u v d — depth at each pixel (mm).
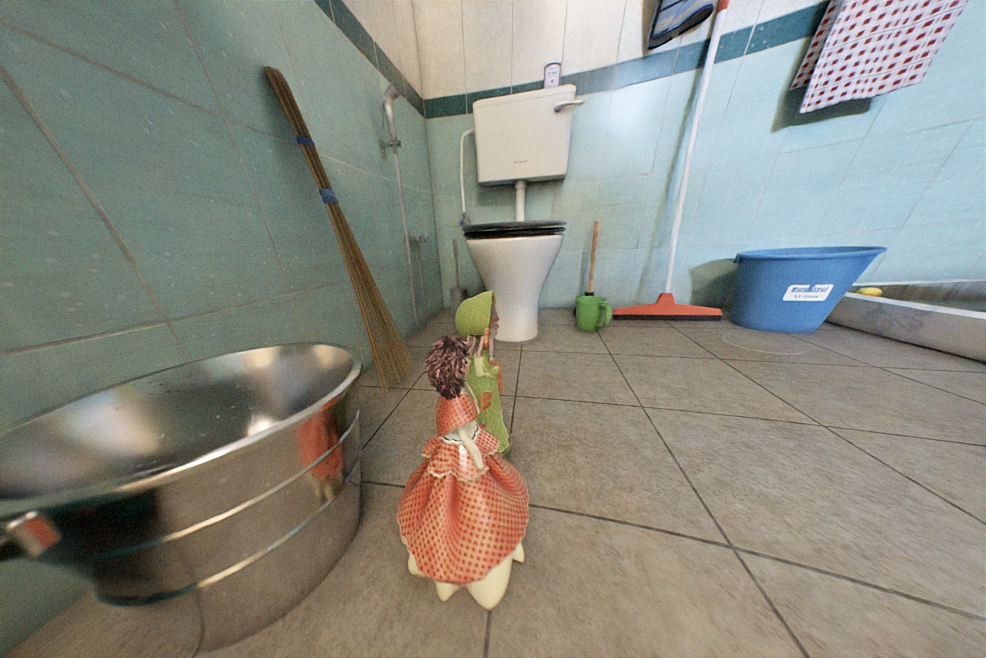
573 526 417
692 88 1140
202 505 249
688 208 1261
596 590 351
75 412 326
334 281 755
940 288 1204
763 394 714
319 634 333
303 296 660
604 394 725
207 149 492
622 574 366
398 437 605
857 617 350
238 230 528
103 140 398
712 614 338
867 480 503
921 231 1190
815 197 1192
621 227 1328
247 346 544
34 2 374
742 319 1132
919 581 386
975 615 366
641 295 1416
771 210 1222
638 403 686
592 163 1265
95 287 386
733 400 692
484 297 431
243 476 257
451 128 1321
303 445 289
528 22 1160
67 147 376
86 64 396
